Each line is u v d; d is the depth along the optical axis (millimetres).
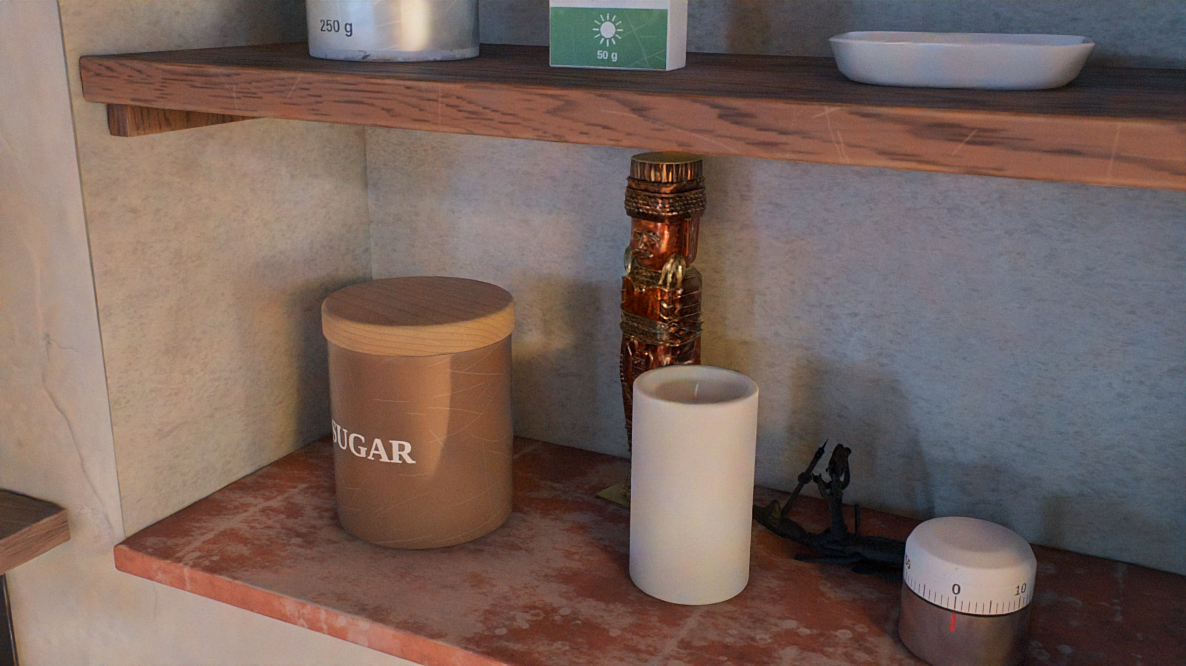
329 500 756
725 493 619
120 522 705
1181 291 640
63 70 626
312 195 816
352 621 622
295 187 799
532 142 797
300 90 566
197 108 598
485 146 815
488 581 658
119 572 718
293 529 717
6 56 642
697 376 658
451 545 696
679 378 657
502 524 726
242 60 619
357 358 664
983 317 691
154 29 674
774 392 764
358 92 551
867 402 737
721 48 720
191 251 722
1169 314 645
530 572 668
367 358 661
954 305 697
